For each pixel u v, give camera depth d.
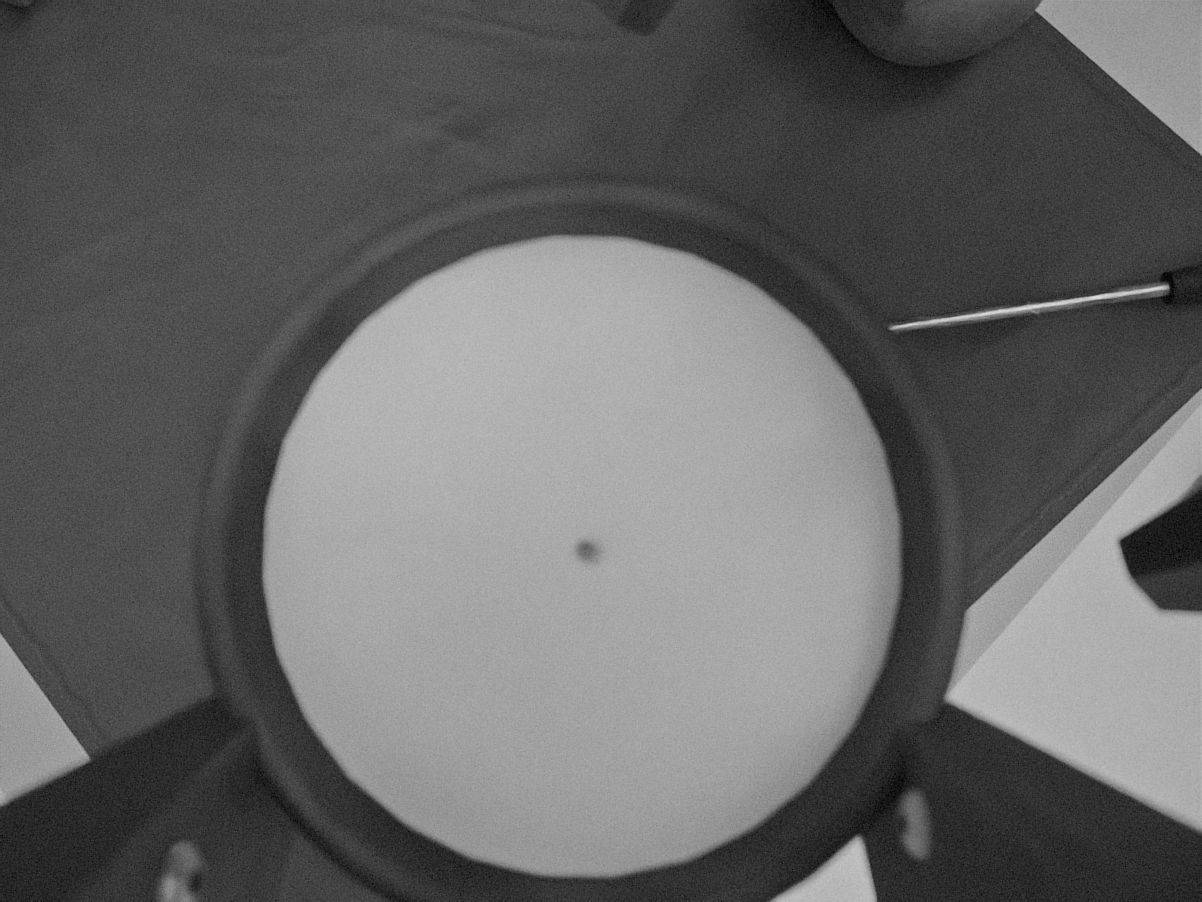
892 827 0.102
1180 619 0.288
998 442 0.300
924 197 0.318
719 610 0.111
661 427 0.113
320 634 0.111
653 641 0.111
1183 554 0.100
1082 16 0.330
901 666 0.104
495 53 0.335
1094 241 0.313
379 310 0.112
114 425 0.313
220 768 0.089
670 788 0.110
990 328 0.308
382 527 0.112
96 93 0.338
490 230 0.106
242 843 0.094
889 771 0.098
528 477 0.112
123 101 0.337
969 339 0.308
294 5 0.342
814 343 0.112
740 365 0.113
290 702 0.107
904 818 0.093
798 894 0.277
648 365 0.113
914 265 0.313
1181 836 0.073
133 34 0.343
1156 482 0.297
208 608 0.099
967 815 0.082
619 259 0.113
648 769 0.110
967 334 0.308
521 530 0.112
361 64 0.336
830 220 0.318
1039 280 0.311
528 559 0.112
